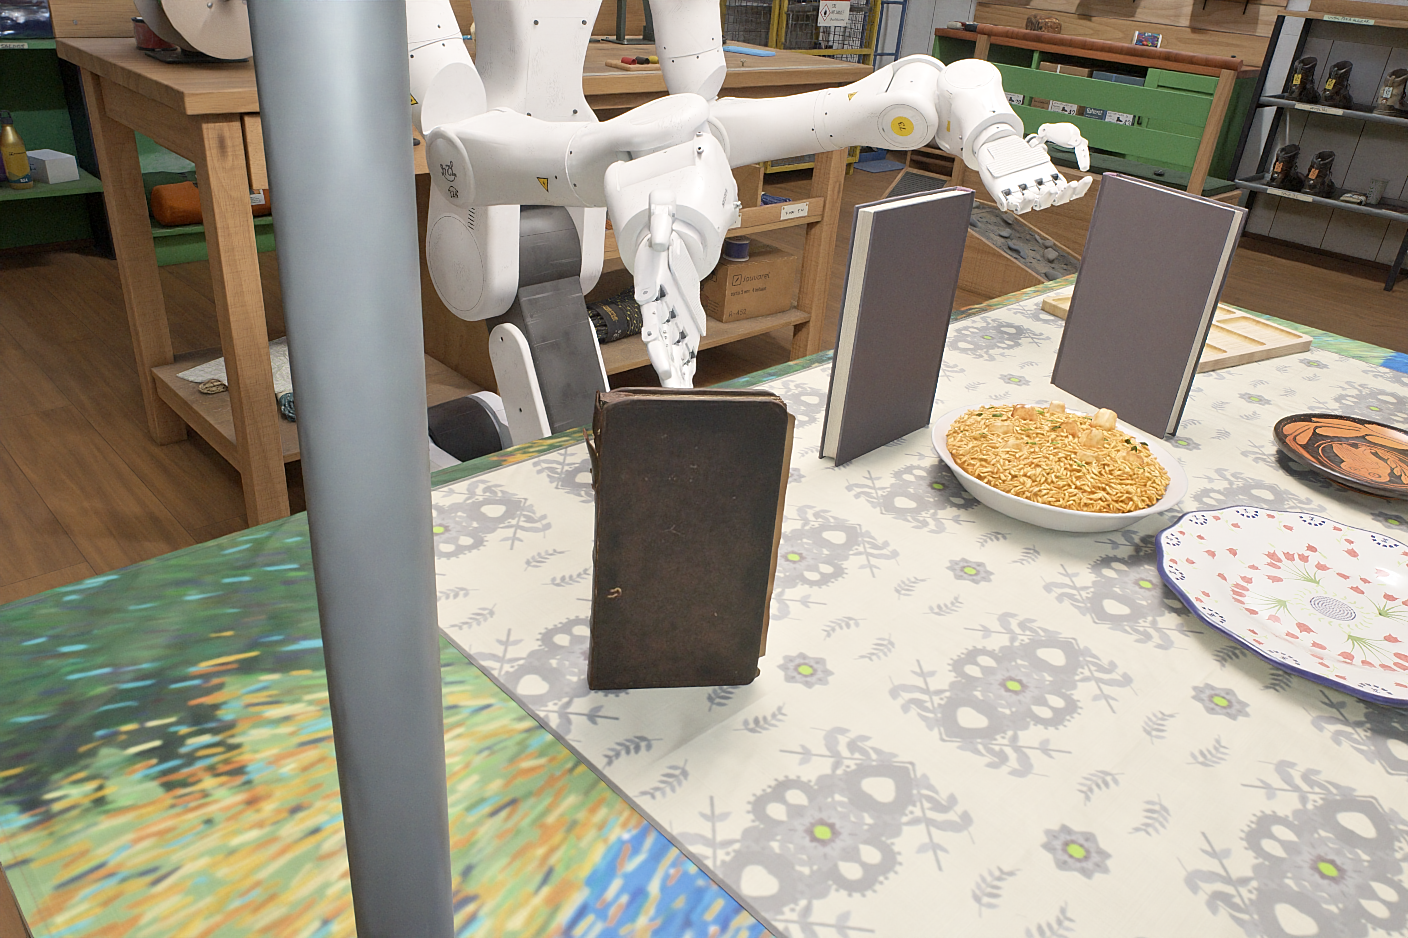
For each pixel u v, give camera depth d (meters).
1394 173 4.802
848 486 0.914
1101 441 0.894
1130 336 1.065
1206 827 0.583
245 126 1.761
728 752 0.607
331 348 0.134
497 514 0.826
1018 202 1.167
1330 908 0.538
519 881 0.515
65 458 2.385
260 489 2.051
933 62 1.309
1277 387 1.218
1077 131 1.188
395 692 0.162
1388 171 4.816
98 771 0.558
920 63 1.314
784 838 0.552
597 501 0.582
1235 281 4.547
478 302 1.361
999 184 1.198
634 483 0.579
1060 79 4.028
